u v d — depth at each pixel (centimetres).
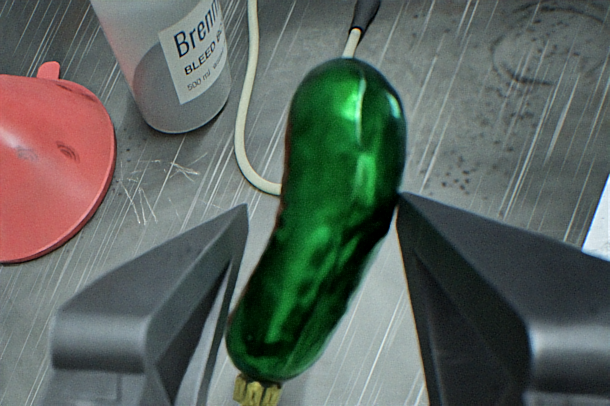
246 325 12.8
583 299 6.0
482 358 9.3
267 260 12.4
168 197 33.2
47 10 40.4
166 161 33.7
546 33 26.4
